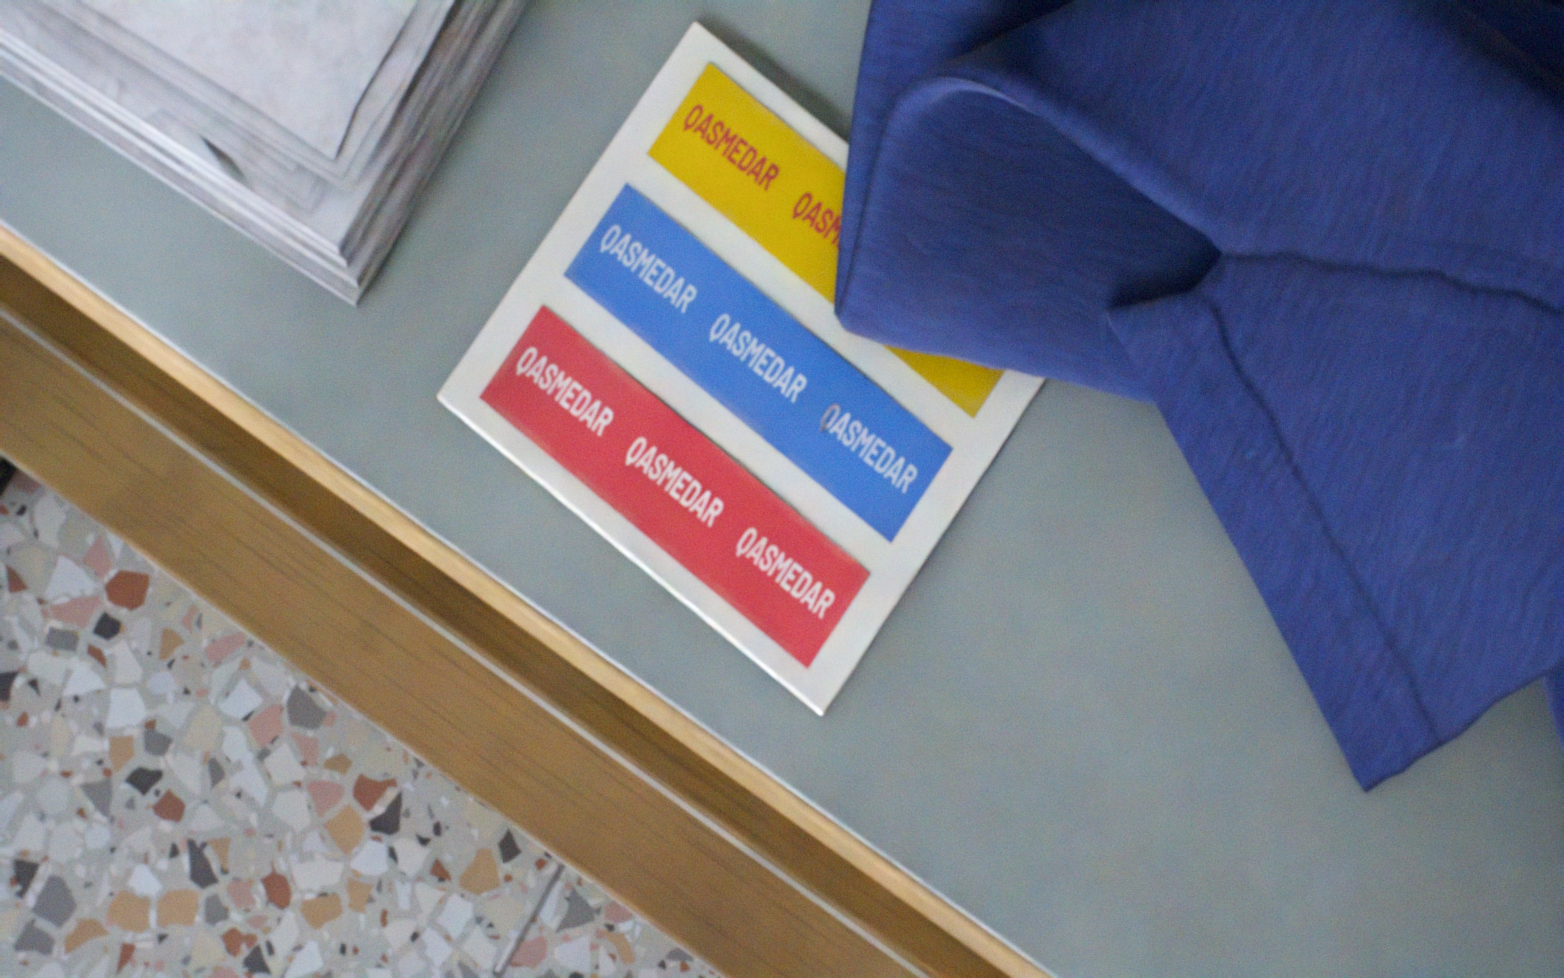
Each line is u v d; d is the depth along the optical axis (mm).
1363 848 909
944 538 921
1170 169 906
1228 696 915
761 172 933
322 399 926
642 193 932
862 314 915
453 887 1692
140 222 933
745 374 924
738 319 927
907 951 1204
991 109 924
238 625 1568
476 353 925
